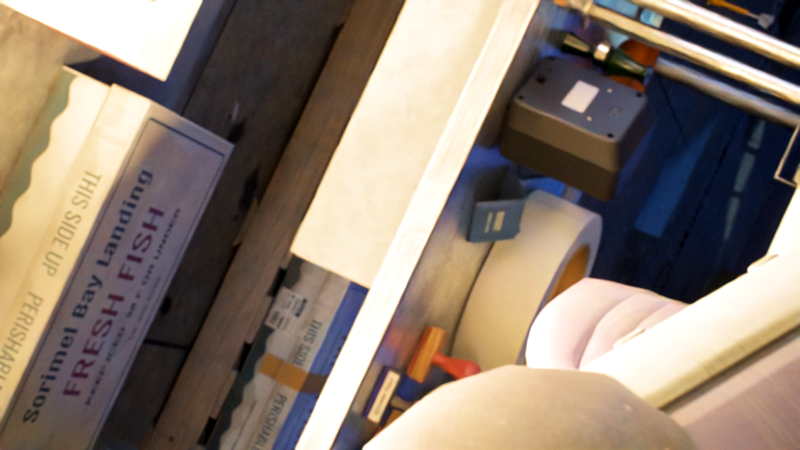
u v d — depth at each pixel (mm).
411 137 2052
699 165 10576
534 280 2204
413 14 2073
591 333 166
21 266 2365
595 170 1973
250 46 3570
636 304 165
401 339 2006
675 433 93
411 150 2050
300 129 3951
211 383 3915
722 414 95
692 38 8438
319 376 3966
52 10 2156
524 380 95
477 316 2222
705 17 1918
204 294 3918
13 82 2291
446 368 2088
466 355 2253
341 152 2069
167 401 3934
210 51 3401
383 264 1942
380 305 1935
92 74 2484
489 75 1943
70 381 2491
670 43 2136
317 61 3955
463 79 2047
